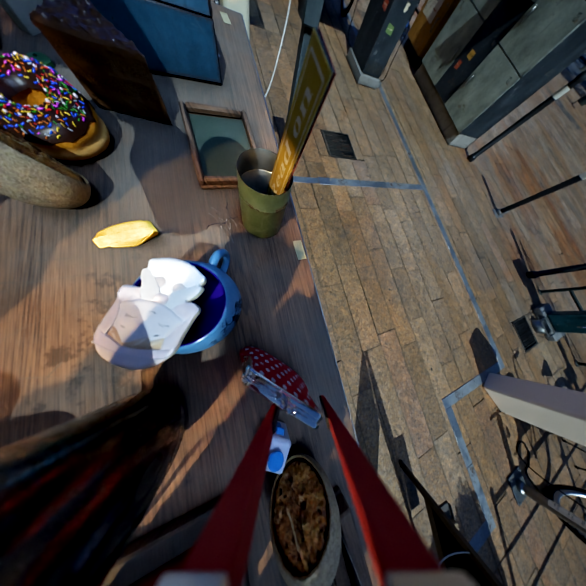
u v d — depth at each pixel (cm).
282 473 15.5
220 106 25.9
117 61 16.6
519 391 115.0
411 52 248.1
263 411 17.7
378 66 177.3
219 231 21.0
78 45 15.5
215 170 22.2
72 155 16.7
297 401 11.6
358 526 17.8
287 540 11.7
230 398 17.0
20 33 19.4
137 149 20.3
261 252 22.0
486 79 177.0
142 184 19.5
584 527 92.6
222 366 17.5
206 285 18.4
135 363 9.9
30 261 14.9
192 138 21.3
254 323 19.6
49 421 13.0
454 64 197.8
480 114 186.6
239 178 14.4
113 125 20.1
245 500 5.4
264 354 16.6
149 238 17.7
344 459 6.5
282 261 22.7
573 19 130.8
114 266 16.8
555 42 139.1
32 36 19.8
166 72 23.7
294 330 20.8
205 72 24.9
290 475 15.1
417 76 237.6
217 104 25.8
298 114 11.4
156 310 10.9
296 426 18.3
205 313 17.7
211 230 20.7
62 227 16.2
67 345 14.4
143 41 20.8
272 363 15.4
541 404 103.8
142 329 10.4
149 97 19.5
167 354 10.5
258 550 14.9
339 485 18.2
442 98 213.8
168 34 20.9
